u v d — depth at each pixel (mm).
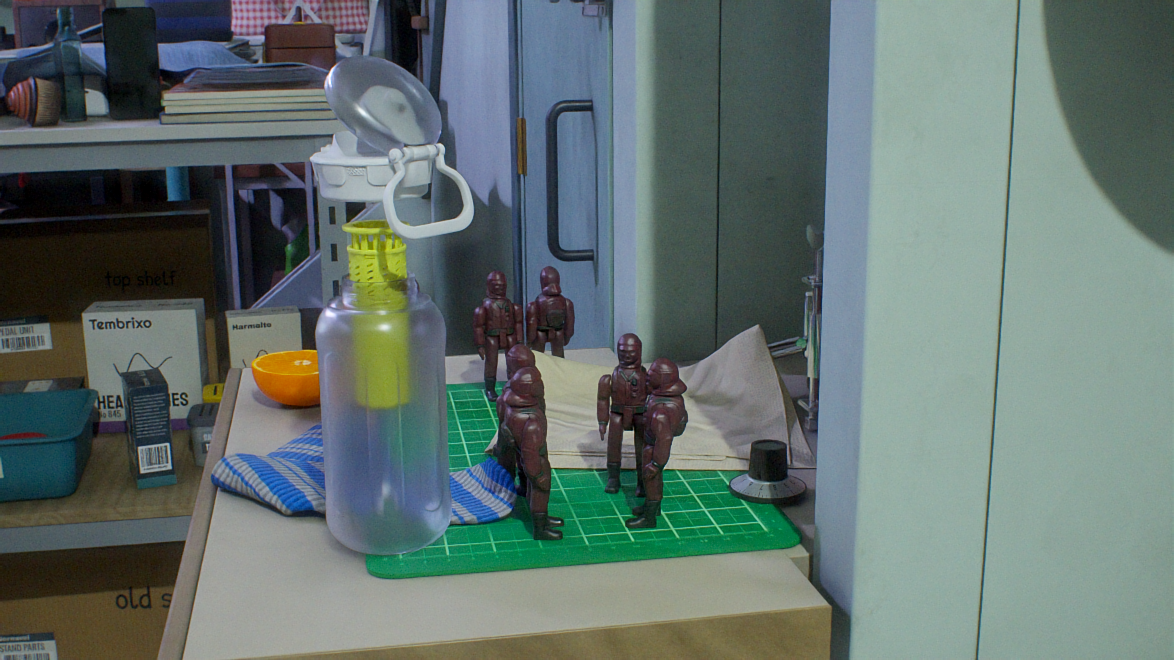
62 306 2276
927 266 630
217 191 4031
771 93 1092
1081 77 623
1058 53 618
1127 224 645
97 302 2186
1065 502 674
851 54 630
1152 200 645
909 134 614
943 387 646
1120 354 661
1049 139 627
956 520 665
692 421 937
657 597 675
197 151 1743
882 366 638
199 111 1734
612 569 710
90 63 1803
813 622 663
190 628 645
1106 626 696
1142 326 659
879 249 624
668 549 728
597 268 1256
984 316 642
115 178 3893
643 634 647
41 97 1718
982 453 659
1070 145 630
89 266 2272
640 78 1070
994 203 629
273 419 975
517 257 1737
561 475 845
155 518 1844
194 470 1981
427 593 682
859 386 643
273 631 641
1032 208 634
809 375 924
